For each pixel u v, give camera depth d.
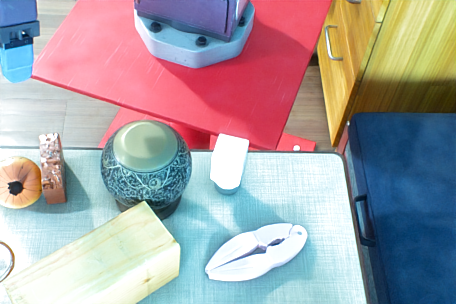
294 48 1.322
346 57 1.759
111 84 1.240
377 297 1.344
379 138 1.467
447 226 1.342
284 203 0.988
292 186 1.007
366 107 1.756
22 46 0.820
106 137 1.951
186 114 1.208
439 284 1.269
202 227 0.957
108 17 1.344
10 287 0.791
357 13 1.661
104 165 0.884
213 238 0.947
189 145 1.600
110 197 0.978
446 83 1.685
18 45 0.814
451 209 1.364
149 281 0.855
